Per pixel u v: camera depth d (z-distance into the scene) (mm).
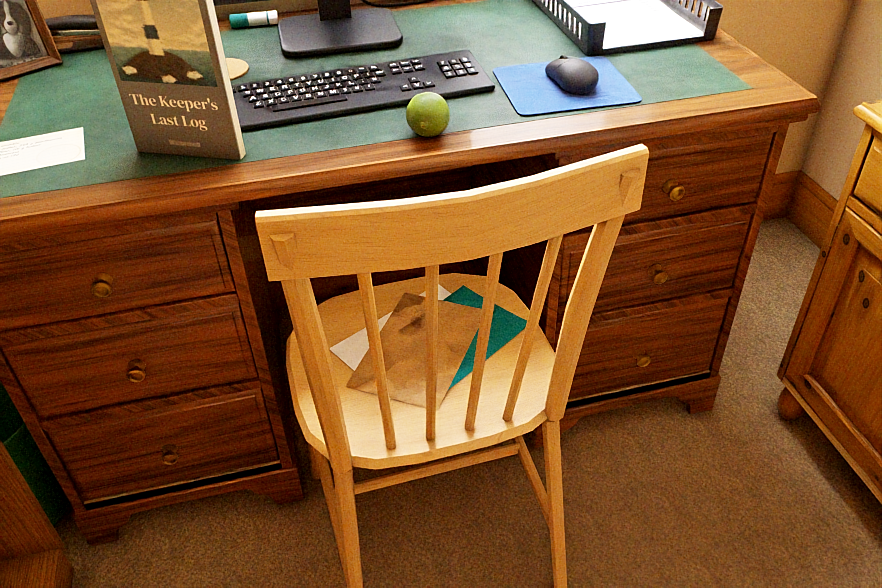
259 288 1463
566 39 1401
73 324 1169
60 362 1204
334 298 1314
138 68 1034
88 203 1023
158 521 1524
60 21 1384
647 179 1262
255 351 1289
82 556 1469
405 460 1055
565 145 1134
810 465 1583
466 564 1434
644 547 1450
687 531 1474
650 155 1237
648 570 1414
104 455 1350
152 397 1308
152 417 1322
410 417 1111
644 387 1606
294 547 1471
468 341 1223
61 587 1372
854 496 1523
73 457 1335
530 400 1126
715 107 1182
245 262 1223
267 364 1314
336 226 714
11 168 1098
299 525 1508
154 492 1442
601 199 787
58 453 1331
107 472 1377
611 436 1655
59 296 1130
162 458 1353
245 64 1344
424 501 1543
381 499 1549
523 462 1393
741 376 1779
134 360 1234
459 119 1175
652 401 1728
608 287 1395
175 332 1222
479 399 1134
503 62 1331
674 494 1539
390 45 1388
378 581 1413
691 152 1253
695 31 1394
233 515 1530
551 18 1468
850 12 1897
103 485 1395
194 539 1491
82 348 1198
